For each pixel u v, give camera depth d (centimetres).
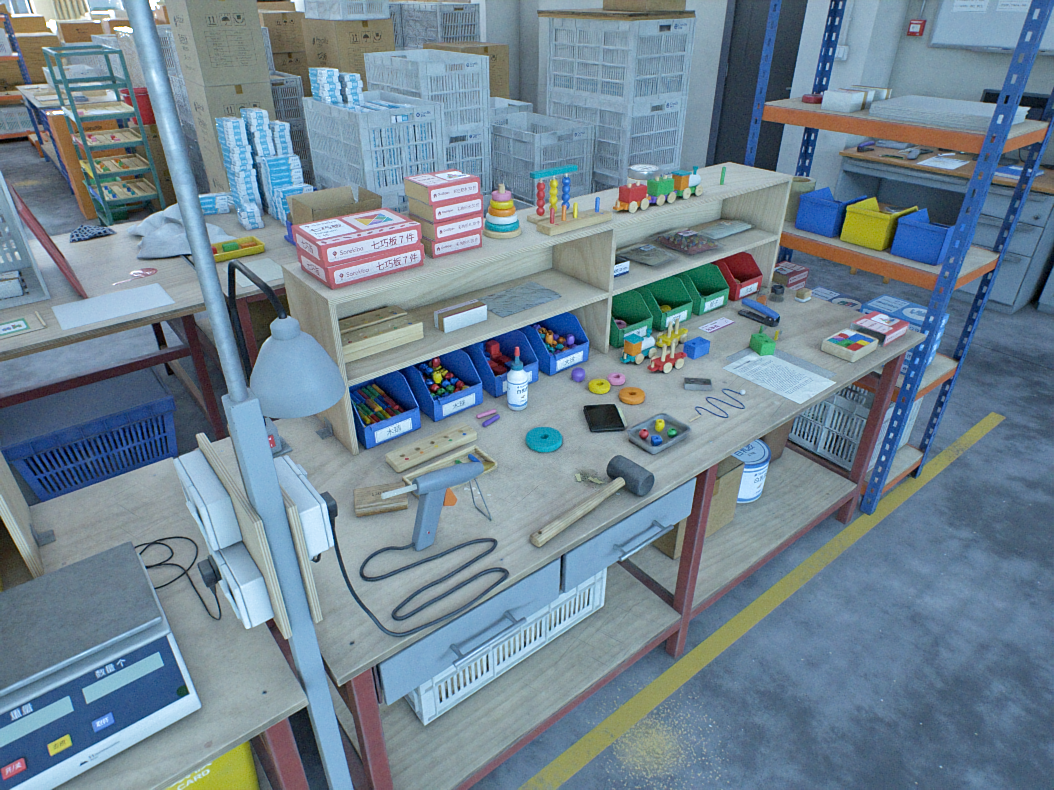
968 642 206.7
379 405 172.2
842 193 470.0
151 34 62.1
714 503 211.6
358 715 120.3
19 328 226.2
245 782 143.6
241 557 99.5
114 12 1020.6
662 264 211.0
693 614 196.5
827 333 213.9
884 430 253.0
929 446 268.0
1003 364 356.1
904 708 188.1
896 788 169.5
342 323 165.3
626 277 201.9
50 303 244.7
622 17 342.0
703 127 605.1
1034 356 363.5
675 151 397.2
